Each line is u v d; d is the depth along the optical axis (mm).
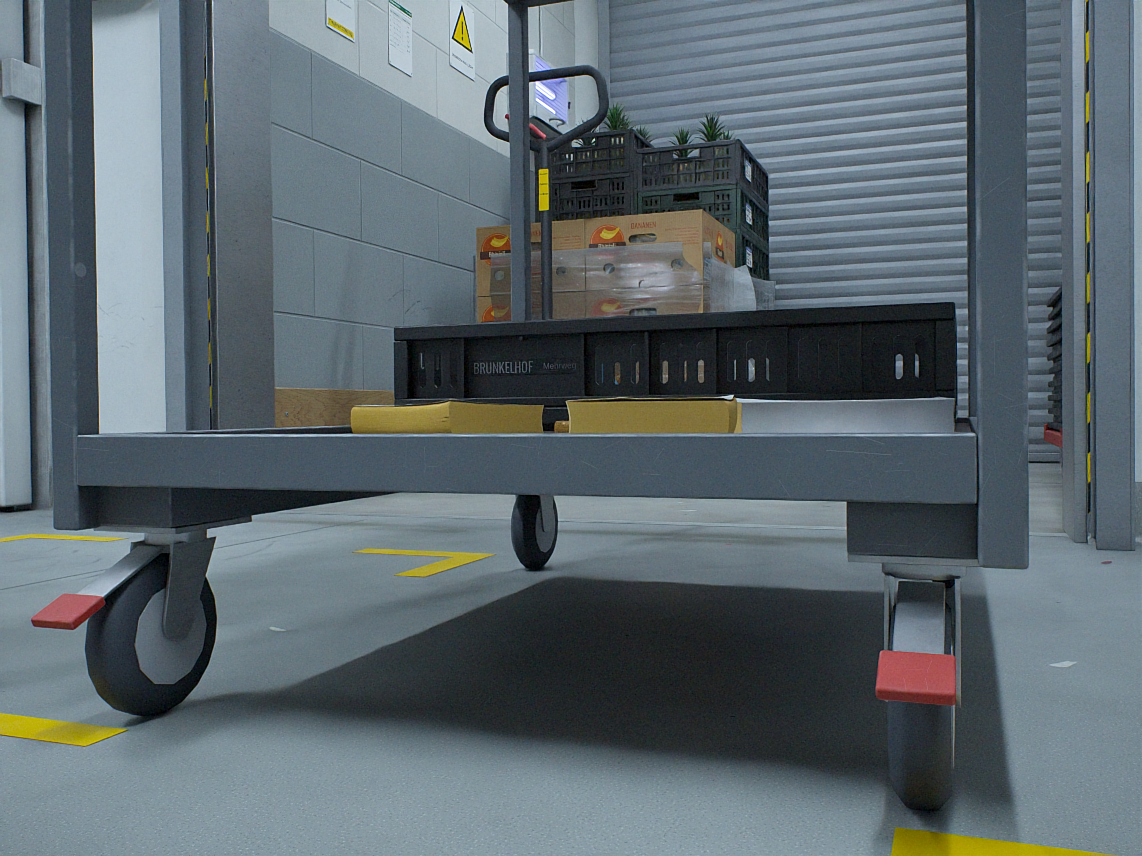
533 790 635
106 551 1768
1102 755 688
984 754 692
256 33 2503
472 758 695
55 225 778
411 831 575
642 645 1022
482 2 3967
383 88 3284
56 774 673
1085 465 1737
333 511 2437
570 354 1116
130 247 2459
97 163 2490
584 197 3968
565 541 1835
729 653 985
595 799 620
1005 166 544
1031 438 4170
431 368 1177
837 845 551
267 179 2540
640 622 1132
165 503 770
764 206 4210
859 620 1130
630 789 635
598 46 4782
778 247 4534
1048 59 4160
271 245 2553
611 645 1023
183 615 808
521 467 646
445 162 3676
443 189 3661
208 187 2370
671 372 1077
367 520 2227
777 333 1037
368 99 3200
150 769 680
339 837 568
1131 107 1632
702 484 605
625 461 621
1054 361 3094
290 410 2781
